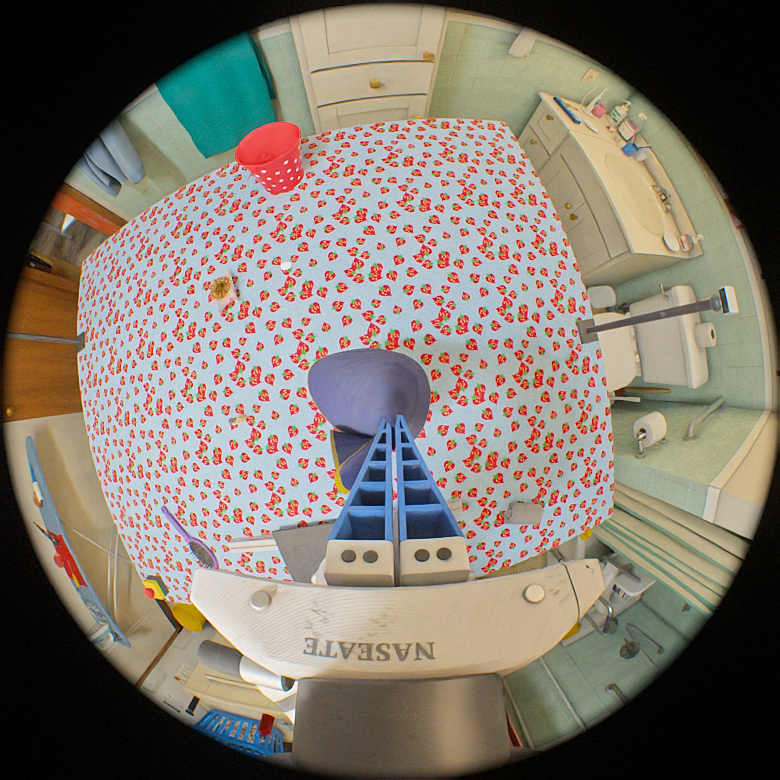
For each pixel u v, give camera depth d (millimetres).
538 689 986
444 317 645
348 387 265
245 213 616
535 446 665
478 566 672
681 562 547
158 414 626
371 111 668
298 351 636
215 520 642
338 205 626
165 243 607
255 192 614
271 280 627
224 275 585
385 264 636
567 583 58
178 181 902
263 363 634
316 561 618
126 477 626
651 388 1232
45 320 854
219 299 584
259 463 641
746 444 408
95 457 617
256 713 655
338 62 409
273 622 53
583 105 714
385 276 637
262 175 514
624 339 1151
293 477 646
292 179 580
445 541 82
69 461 1099
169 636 1331
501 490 665
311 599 60
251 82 490
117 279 601
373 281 637
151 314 614
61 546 652
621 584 869
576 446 670
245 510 644
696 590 429
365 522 99
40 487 638
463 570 73
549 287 652
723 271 573
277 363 635
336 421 359
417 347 646
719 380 761
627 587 826
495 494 665
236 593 59
